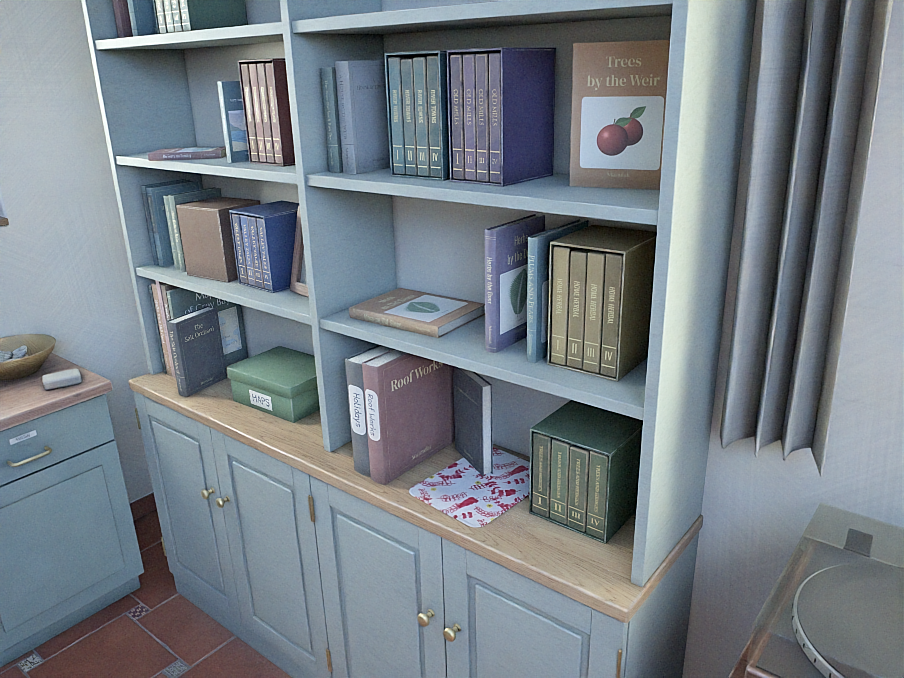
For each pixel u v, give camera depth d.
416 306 1.560
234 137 1.692
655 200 1.092
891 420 1.163
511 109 1.223
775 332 1.161
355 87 1.413
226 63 1.921
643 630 1.278
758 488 1.344
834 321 1.133
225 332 2.175
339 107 1.432
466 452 1.626
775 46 1.048
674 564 1.345
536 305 1.271
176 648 2.165
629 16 1.167
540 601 1.303
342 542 1.660
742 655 1.077
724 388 1.329
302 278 1.744
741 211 1.218
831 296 1.130
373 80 1.446
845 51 0.990
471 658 1.493
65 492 2.092
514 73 1.209
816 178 1.096
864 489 1.222
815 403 1.191
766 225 1.146
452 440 1.715
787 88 1.079
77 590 2.181
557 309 1.254
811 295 1.110
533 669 1.372
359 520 1.602
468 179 1.298
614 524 1.354
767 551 1.369
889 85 1.034
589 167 1.213
